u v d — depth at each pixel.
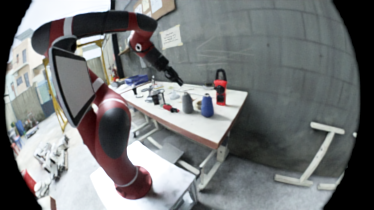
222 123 0.441
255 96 0.694
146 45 0.409
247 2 0.438
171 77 0.465
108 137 0.219
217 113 0.522
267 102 0.637
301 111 0.440
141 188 0.323
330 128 0.208
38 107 2.185
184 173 0.405
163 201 0.279
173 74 0.492
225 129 0.402
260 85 0.639
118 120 0.251
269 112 0.644
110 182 0.335
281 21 0.352
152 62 0.449
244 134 0.867
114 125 0.237
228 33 0.650
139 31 0.312
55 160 0.583
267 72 0.570
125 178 0.268
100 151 0.212
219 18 0.635
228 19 0.596
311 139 0.376
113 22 0.219
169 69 0.487
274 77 0.544
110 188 0.303
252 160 0.874
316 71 0.287
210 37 0.759
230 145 1.028
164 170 0.429
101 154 0.212
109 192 0.281
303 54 0.331
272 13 0.367
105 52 3.592
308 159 0.383
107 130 0.223
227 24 0.621
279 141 0.620
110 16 0.203
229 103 0.598
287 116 0.537
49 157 0.499
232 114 0.490
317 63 0.265
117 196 0.272
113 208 0.210
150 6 0.998
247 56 0.631
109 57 3.219
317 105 0.325
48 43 0.099
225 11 0.577
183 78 1.140
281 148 0.612
